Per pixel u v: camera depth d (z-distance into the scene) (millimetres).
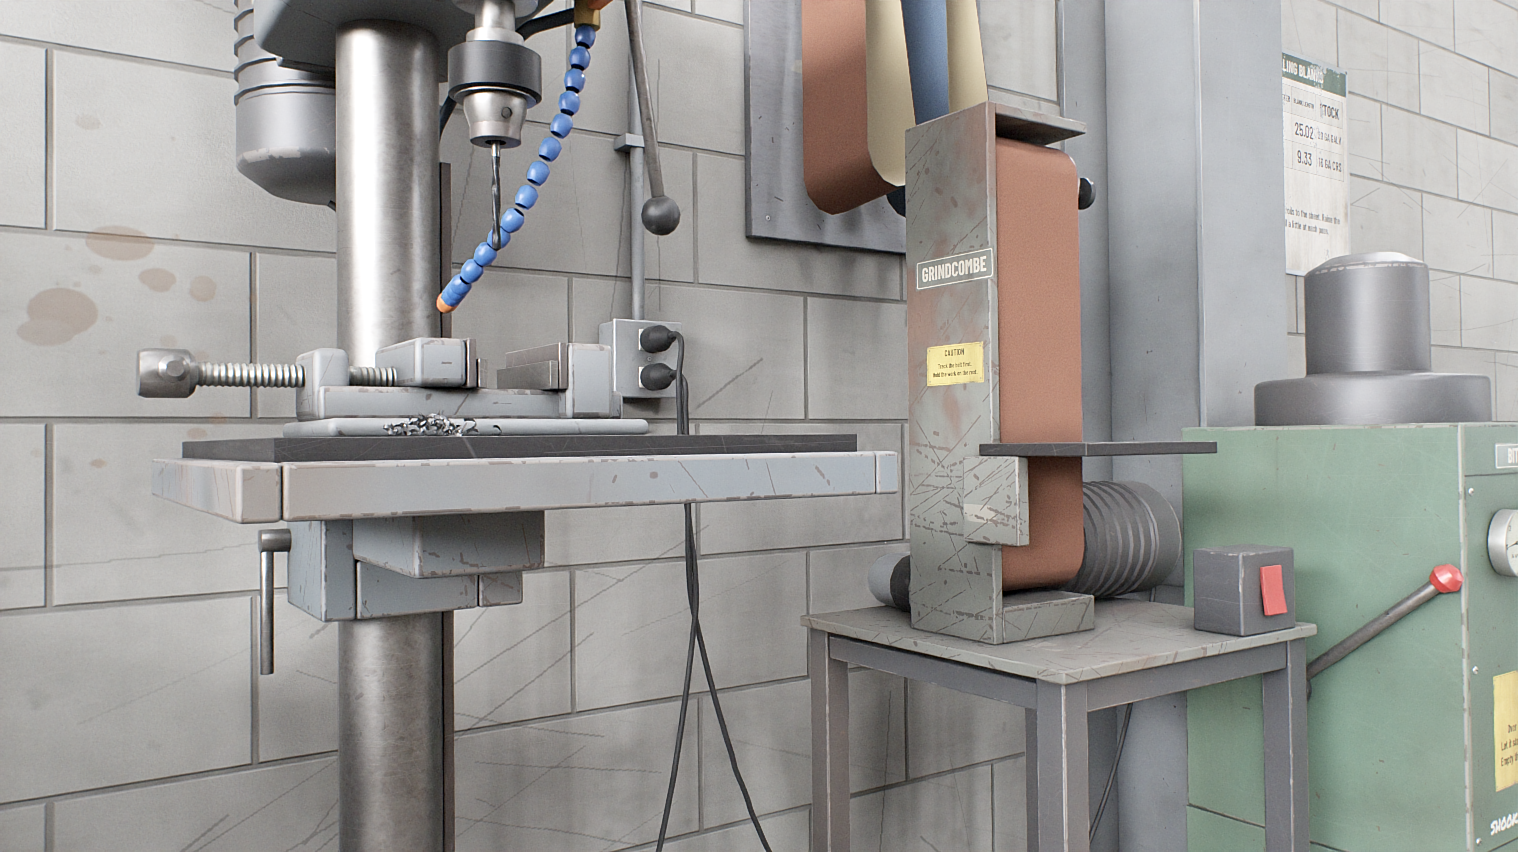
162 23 1252
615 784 1550
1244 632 1365
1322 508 1563
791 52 1728
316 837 1326
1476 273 3066
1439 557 1435
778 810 1705
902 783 1848
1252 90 1940
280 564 1310
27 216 1176
